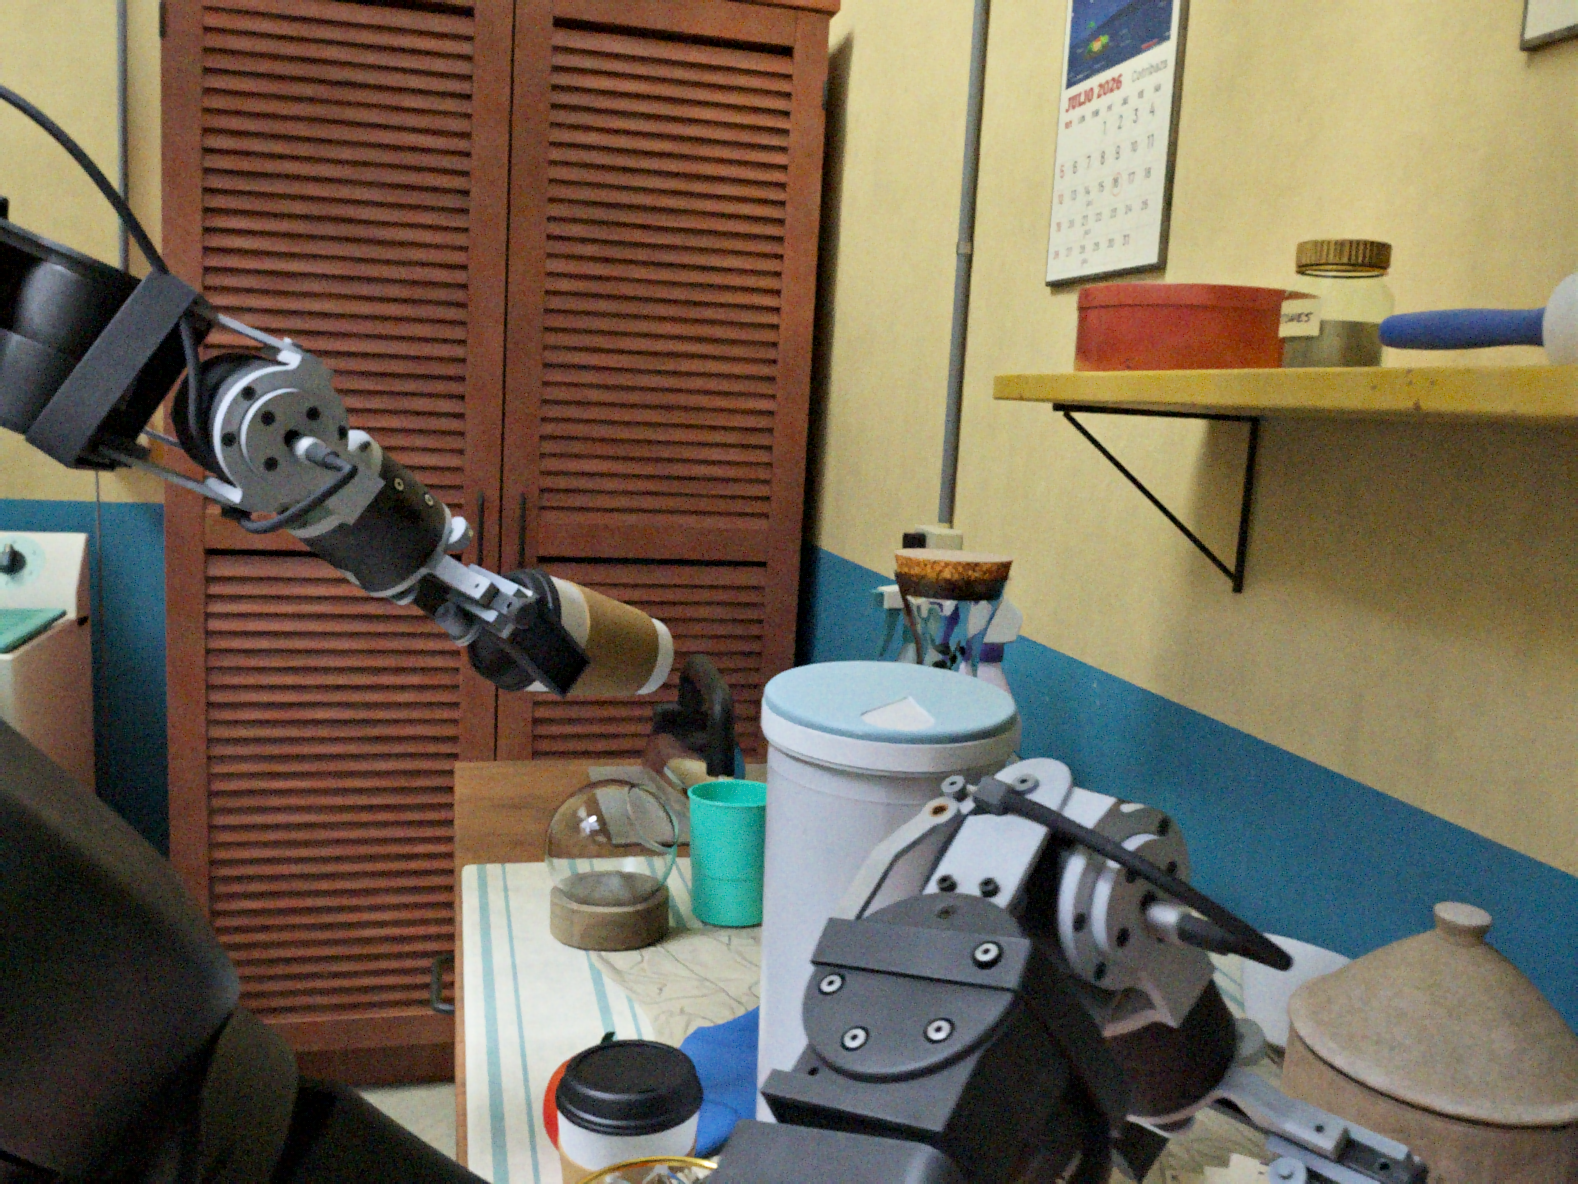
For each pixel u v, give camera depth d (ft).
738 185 7.236
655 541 7.402
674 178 7.145
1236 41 3.661
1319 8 3.305
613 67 6.949
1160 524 4.028
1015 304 5.096
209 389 1.742
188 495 6.739
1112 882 1.226
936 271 5.939
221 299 6.647
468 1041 2.653
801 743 1.673
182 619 6.826
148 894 0.542
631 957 3.077
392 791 7.280
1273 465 3.474
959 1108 1.003
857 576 7.020
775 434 7.479
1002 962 1.074
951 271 5.759
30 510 8.039
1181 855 1.289
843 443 7.310
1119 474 4.281
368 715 7.158
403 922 7.413
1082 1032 1.121
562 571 7.324
